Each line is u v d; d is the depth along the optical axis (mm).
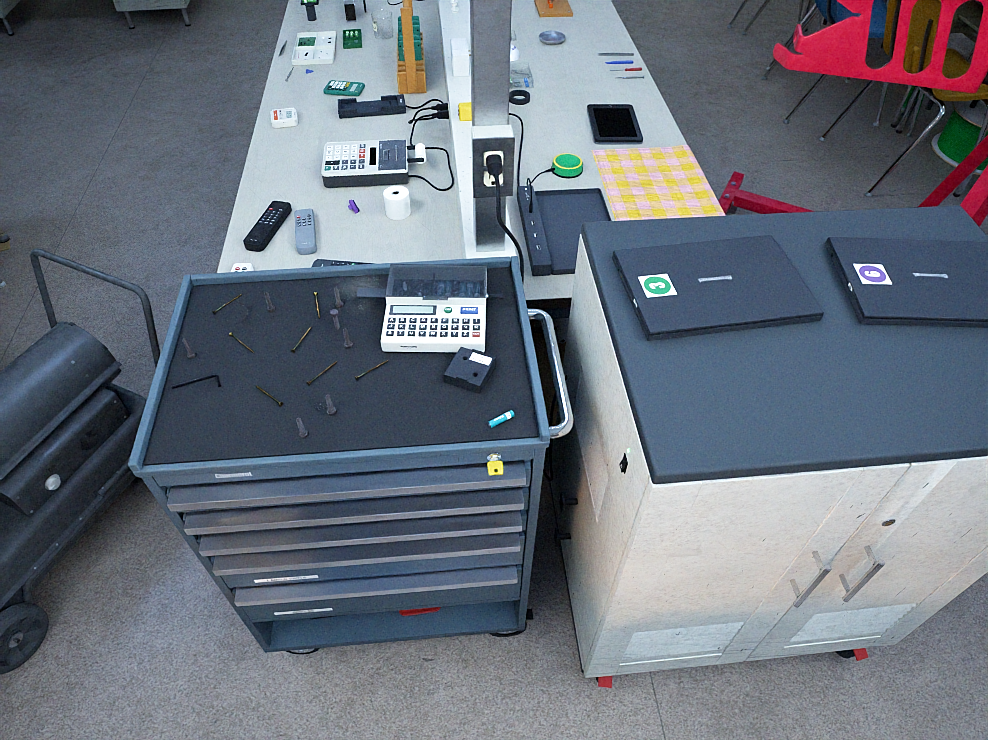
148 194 3004
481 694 1664
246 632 1756
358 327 1190
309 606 1413
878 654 1730
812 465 925
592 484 1332
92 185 3048
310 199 1703
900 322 1085
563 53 2245
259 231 1582
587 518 1390
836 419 967
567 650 1735
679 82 3719
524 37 2322
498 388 1103
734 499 976
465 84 1849
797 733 1608
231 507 1098
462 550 1229
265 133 1906
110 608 1792
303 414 1065
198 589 1830
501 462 1053
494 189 1224
